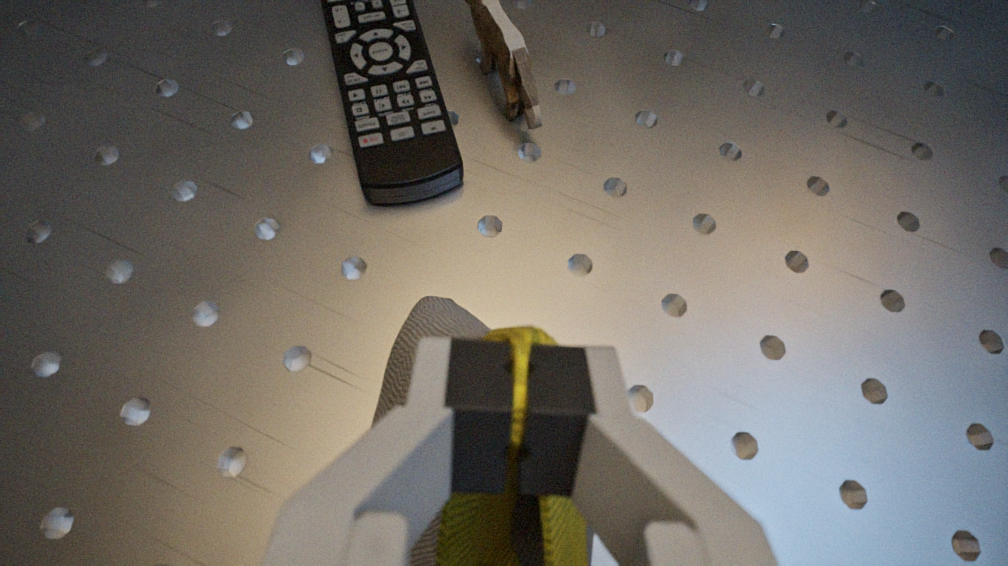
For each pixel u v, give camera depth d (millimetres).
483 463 84
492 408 78
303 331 273
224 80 329
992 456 264
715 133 329
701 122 332
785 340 282
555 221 302
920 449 264
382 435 72
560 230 300
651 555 60
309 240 292
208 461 249
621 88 339
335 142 316
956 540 260
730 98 339
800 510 251
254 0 354
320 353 270
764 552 62
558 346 91
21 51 332
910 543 248
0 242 285
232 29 344
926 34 367
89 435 251
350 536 60
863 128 335
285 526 60
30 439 249
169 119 317
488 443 82
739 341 280
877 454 262
